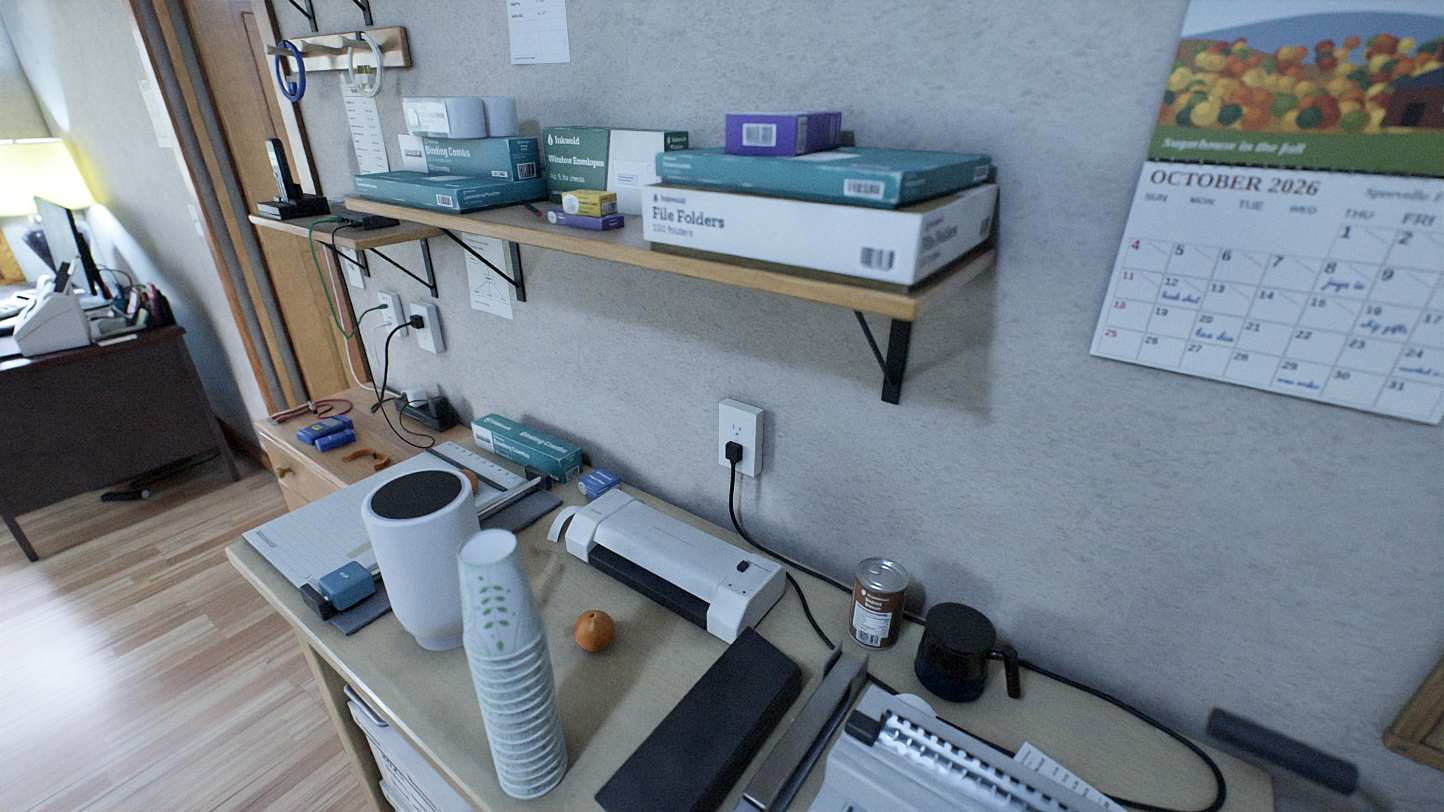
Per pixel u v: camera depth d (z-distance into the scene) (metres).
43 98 3.041
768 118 0.624
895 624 0.882
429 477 0.864
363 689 0.842
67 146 3.096
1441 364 0.528
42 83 2.950
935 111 0.702
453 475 0.868
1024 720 0.797
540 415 1.413
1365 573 0.622
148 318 2.575
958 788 0.615
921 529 0.920
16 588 2.261
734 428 1.034
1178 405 0.667
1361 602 0.633
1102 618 0.805
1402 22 0.473
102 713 1.804
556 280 1.205
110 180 2.842
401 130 1.327
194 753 1.697
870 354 0.864
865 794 0.634
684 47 0.859
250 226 2.341
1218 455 0.661
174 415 2.638
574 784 0.723
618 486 1.251
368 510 0.797
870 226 0.538
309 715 1.806
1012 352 0.750
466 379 1.552
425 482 0.853
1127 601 0.777
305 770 1.658
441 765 0.746
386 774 1.317
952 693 0.803
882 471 0.923
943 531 0.899
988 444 0.810
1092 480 0.749
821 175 0.558
